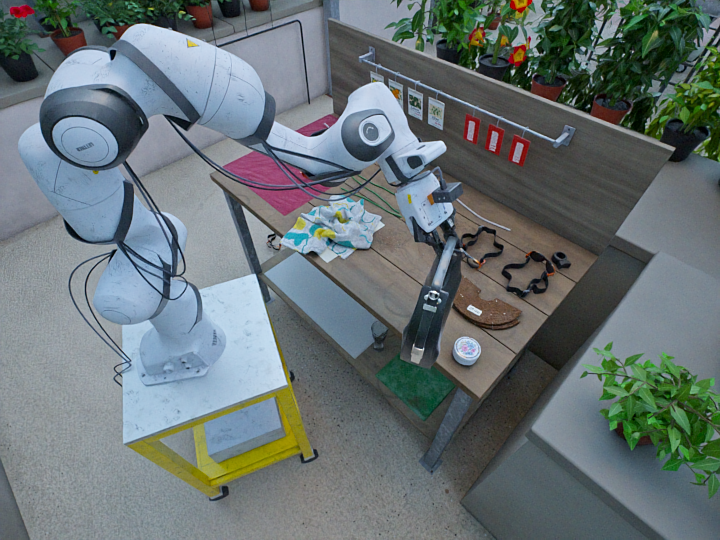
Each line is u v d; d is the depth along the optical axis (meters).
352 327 1.654
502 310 1.020
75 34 2.172
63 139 0.469
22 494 1.477
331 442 1.590
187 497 1.468
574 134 1.015
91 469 1.531
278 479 1.505
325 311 1.706
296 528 1.404
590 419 0.797
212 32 2.500
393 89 1.300
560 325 1.616
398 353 1.576
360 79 1.464
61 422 1.647
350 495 1.469
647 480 0.726
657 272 1.041
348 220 1.231
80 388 1.742
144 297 0.706
